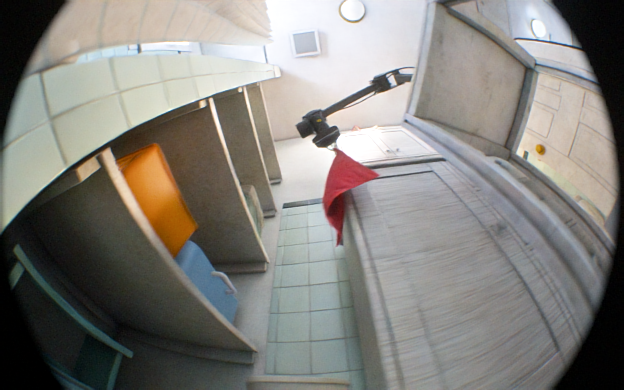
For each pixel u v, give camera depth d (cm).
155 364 47.7
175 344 54.0
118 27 14.1
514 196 17.9
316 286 73.5
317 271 79.2
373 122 214.1
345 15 147.3
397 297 29.8
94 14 8.7
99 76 13.5
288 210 115.5
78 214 23.0
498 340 18.2
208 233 75.9
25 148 5.6
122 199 21.4
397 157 112.7
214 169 61.1
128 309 44.1
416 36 158.3
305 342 56.0
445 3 27.2
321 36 164.7
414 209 47.4
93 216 23.2
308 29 160.6
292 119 212.3
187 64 33.1
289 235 98.9
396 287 31.4
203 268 50.0
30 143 6.1
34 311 18.7
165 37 26.6
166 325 46.5
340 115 210.4
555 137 57.9
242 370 49.4
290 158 177.6
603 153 25.0
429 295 29.1
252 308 69.2
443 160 63.9
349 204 52.5
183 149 56.9
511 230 33.4
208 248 80.7
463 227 39.1
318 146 86.6
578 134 40.9
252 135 91.5
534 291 20.5
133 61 18.7
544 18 87.8
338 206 53.7
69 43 7.7
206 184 63.9
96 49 12.2
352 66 181.5
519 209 17.4
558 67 21.4
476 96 43.3
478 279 28.2
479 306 24.2
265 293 74.4
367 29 159.0
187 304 36.2
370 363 32.8
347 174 55.1
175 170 60.6
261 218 95.7
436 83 42.8
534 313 17.9
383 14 148.3
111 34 13.6
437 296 28.4
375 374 27.2
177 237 36.7
